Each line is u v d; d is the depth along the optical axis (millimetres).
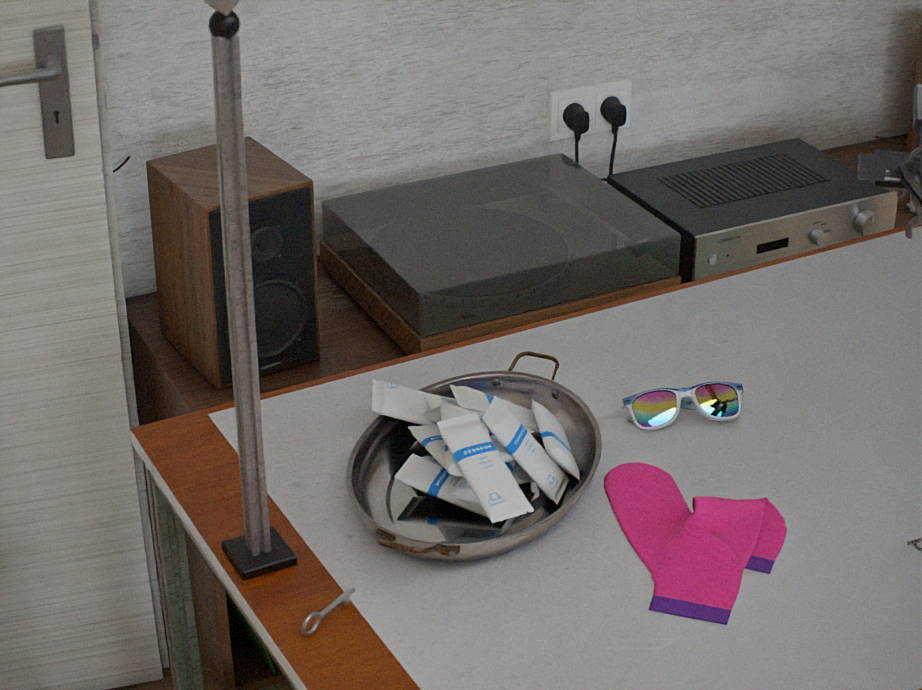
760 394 1923
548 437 1753
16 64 1997
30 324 2176
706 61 2706
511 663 1502
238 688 2369
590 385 1943
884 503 1723
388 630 1545
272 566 1620
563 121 2615
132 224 2359
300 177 2119
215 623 2310
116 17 2201
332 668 1496
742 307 2115
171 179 2118
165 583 1934
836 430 1853
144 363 2337
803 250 2484
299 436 1844
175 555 1926
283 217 2105
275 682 2397
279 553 1633
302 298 2171
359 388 1937
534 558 1645
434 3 2422
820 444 1827
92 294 2187
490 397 1817
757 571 1621
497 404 1731
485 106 2548
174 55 2268
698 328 2065
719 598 1578
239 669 2404
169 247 2181
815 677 1476
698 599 1577
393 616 1563
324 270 2483
